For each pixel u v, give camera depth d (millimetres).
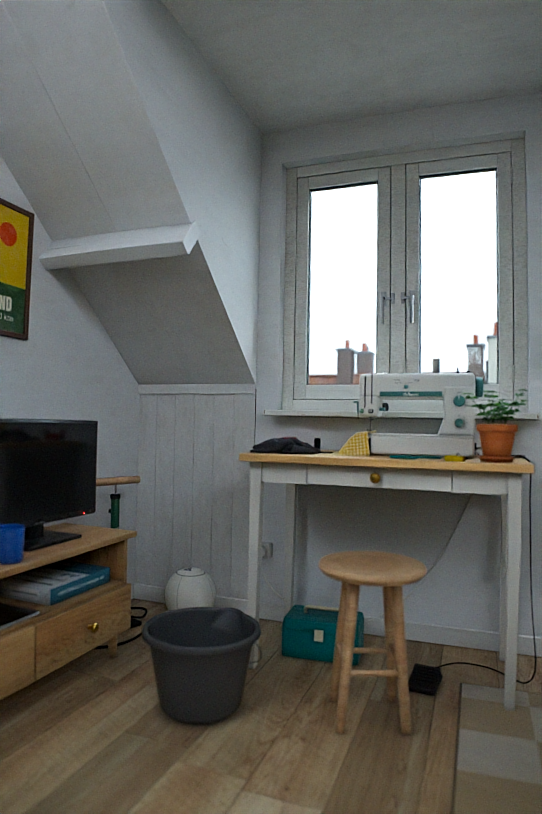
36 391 2003
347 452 1862
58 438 1801
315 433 2320
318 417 2318
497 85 2028
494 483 1625
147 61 1583
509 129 2088
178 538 2529
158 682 1522
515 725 1490
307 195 2435
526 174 2073
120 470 2493
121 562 1941
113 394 2440
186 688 1465
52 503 1775
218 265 2055
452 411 1822
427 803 1175
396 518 2190
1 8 1444
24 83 1601
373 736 1451
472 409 1800
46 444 1749
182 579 2219
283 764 1321
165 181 1753
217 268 2047
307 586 2307
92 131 1675
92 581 1828
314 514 2308
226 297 2124
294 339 2438
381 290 2305
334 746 1403
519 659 1952
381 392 1910
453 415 1820
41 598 1652
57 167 1805
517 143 2132
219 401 2481
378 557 1638
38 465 1716
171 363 2444
